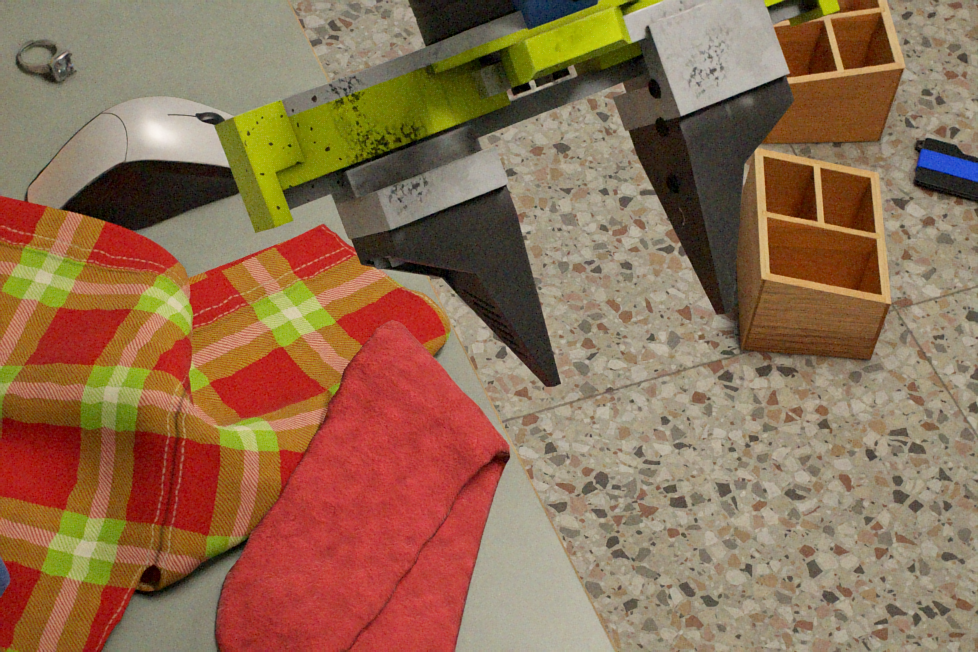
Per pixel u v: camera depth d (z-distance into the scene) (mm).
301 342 997
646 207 2113
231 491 927
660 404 1981
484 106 675
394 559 929
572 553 1883
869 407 2000
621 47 690
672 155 697
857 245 2018
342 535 935
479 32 653
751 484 1940
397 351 964
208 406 973
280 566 926
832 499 1938
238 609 915
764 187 2011
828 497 1939
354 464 947
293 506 936
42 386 953
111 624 907
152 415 928
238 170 662
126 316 973
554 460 1936
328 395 969
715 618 1859
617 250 2080
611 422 1965
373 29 2217
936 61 2259
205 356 989
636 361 2007
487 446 957
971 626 1877
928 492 1952
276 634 908
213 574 931
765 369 2014
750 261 2008
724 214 697
